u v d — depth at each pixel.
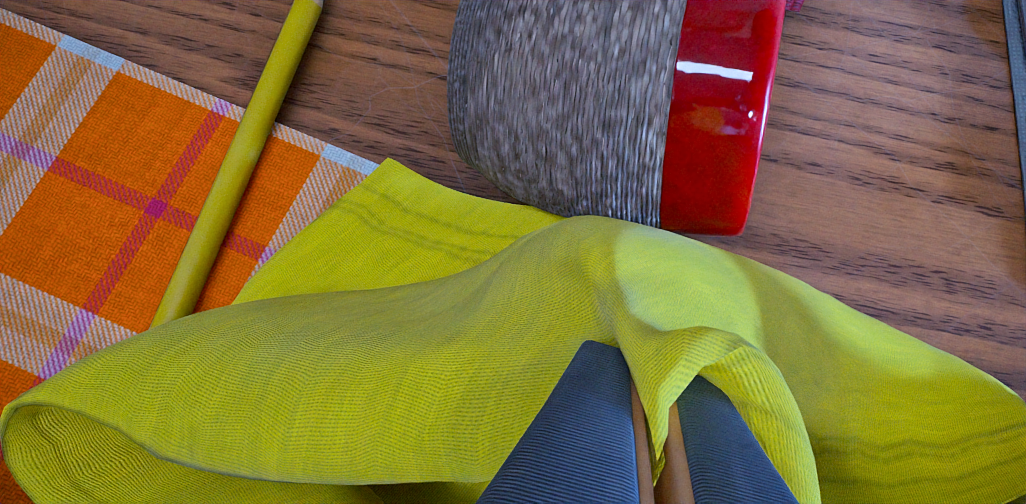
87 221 0.198
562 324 0.085
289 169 0.204
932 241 0.210
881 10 0.230
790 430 0.067
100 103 0.207
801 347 0.142
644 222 0.169
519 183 0.169
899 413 0.179
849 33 0.228
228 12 0.221
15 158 0.202
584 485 0.052
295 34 0.207
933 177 0.215
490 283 0.108
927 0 0.232
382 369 0.093
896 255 0.208
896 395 0.181
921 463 0.172
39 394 0.110
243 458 0.099
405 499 0.169
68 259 0.195
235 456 0.099
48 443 0.117
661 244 0.096
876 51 0.226
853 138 0.218
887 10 0.230
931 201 0.213
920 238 0.210
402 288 0.144
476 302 0.106
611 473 0.053
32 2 0.219
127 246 0.196
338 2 0.223
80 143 0.204
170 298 0.186
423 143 0.212
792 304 0.141
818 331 0.156
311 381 0.097
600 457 0.055
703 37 0.145
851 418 0.172
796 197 0.212
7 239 0.196
